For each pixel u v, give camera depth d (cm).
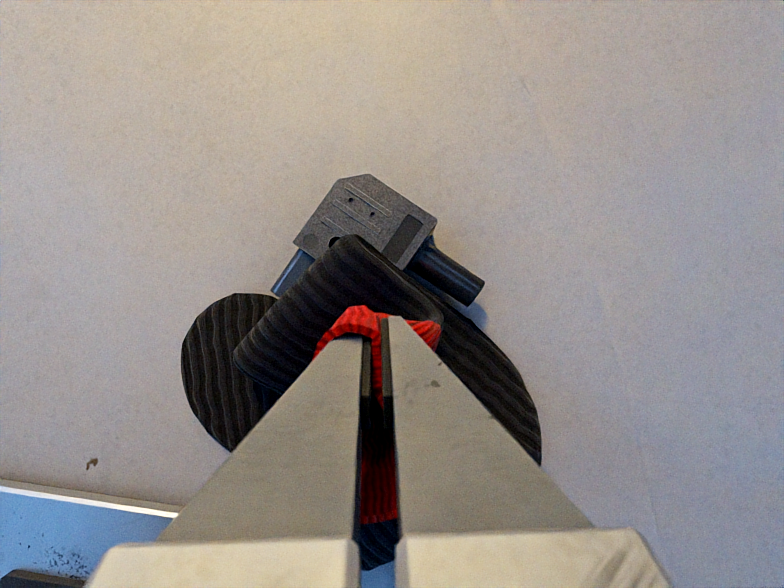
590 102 18.1
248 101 18.6
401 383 8.3
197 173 18.6
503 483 6.1
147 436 18.3
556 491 6.0
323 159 18.4
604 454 17.6
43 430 18.5
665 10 18.1
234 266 18.4
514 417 17.0
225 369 17.6
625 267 17.8
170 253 18.5
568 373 17.8
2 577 17.0
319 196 18.4
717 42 18.0
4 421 18.5
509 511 5.7
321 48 18.6
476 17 18.4
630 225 17.9
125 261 18.6
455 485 6.1
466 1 18.4
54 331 18.6
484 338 17.6
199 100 18.7
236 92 18.7
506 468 6.4
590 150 18.0
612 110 18.1
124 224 18.6
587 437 17.6
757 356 17.5
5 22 19.1
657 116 18.0
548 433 17.7
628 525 17.5
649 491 17.5
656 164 17.9
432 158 18.3
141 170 18.7
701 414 17.5
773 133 17.8
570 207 18.0
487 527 5.5
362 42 18.5
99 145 18.8
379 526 16.1
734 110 17.9
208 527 5.5
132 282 18.5
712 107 17.9
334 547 5.0
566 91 18.2
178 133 18.7
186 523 5.6
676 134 17.9
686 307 17.7
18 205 18.8
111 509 17.4
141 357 18.4
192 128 18.7
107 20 19.0
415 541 5.1
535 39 18.3
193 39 18.8
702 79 18.0
